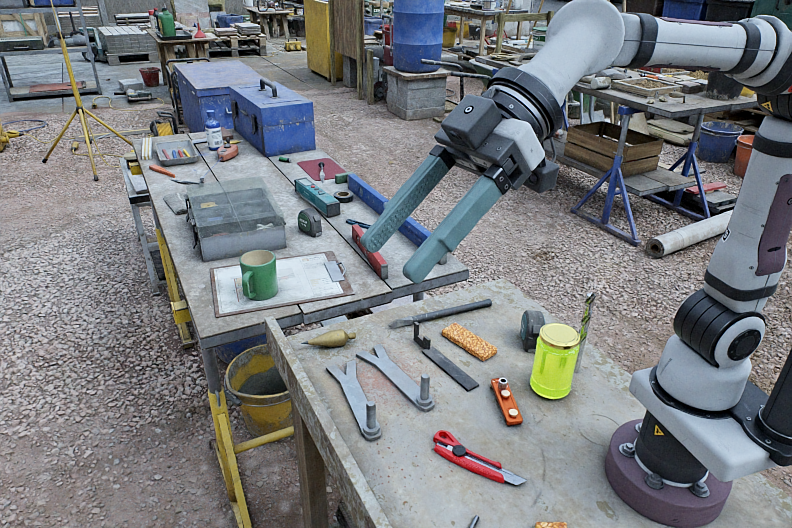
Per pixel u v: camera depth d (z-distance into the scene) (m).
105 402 2.135
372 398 1.024
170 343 2.463
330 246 1.562
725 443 0.696
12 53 5.865
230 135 2.392
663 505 0.791
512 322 1.237
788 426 0.677
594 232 3.476
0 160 4.466
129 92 6.095
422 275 0.433
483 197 0.432
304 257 1.497
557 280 2.965
